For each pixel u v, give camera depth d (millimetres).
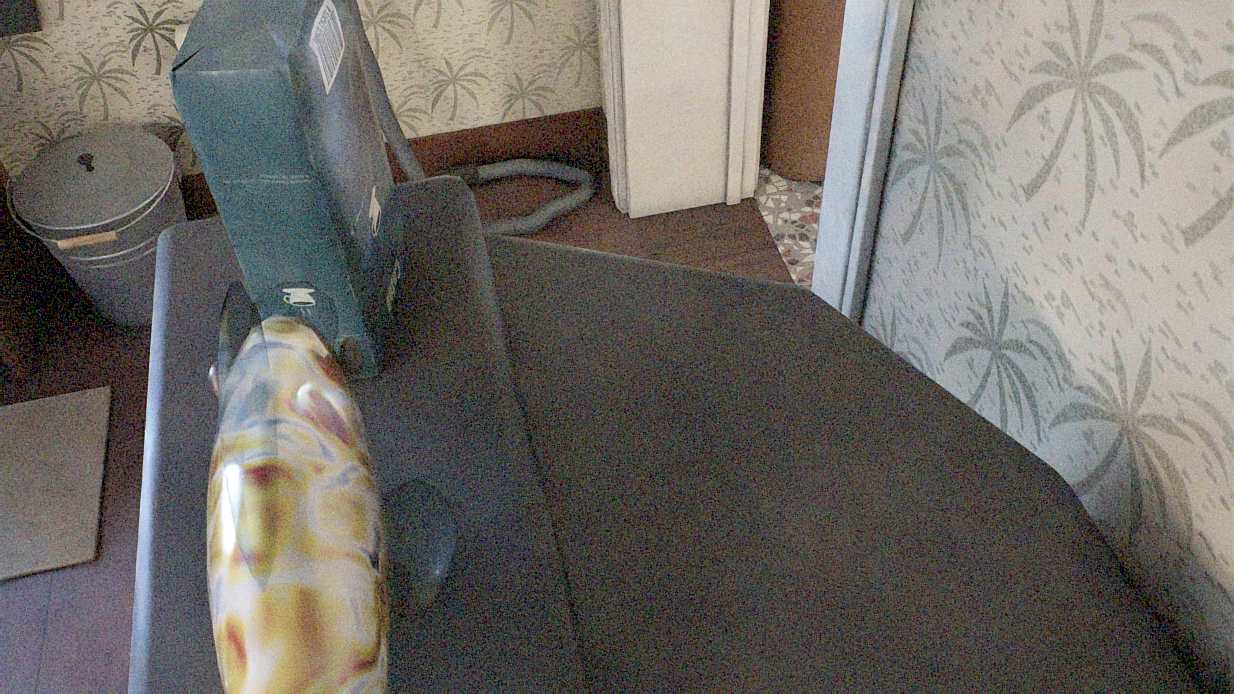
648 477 460
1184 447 547
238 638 261
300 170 374
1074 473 658
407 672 367
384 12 2014
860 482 482
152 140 1948
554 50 2148
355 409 330
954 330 787
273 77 350
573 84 2213
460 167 2227
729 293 557
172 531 409
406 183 546
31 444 1833
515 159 2255
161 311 491
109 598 1640
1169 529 573
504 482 417
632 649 401
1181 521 561
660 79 1949
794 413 504
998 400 739
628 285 546
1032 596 480
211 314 486
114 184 1854
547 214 2147
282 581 264
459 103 2187
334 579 273
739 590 428
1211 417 521
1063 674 449
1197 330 519
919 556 458
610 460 463
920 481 493
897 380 556
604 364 503
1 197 1977
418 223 521
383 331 455
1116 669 479
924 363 852
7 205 1997
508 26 2089
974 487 522
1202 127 489
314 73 368
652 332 524
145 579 397
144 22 1929
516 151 2290
